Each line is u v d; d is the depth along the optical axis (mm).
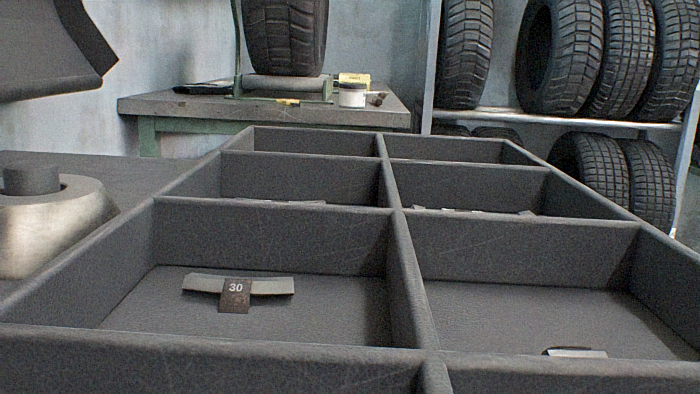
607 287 303
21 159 554
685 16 2182
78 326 217
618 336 252
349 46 2813
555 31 2193
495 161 585
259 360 152
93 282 229
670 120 2388
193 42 2013
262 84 1549
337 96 1768
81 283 218
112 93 1365
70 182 338
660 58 2210
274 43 1434
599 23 2157
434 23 2256
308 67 1518
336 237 299
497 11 2751
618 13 2185
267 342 156
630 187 2396
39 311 188
